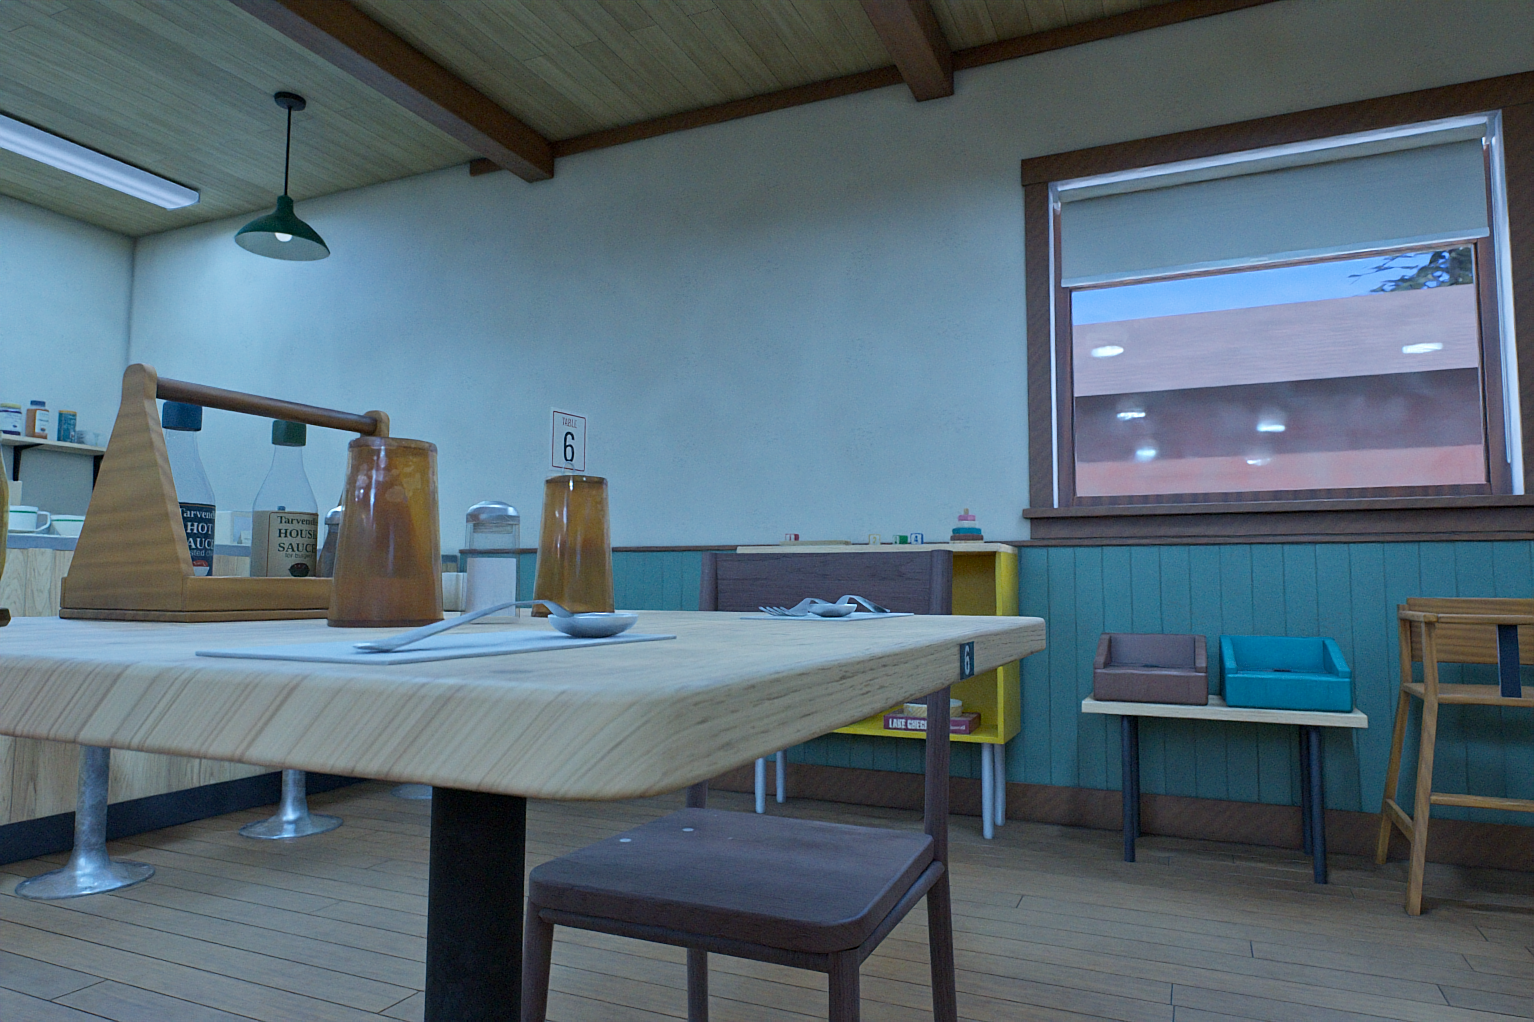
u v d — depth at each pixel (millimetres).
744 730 311
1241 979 1909
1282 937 2141
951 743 3332
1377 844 2732
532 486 4160
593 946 2066
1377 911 2318
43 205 4976
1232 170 3133
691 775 278
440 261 4479
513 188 4331
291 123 4079
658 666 331
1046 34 3367
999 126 3432
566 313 4156
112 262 5326
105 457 752
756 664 342
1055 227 3424
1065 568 3221
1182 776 3027
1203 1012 1758
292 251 3974
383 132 4156
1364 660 2850
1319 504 2887
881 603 1354
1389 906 2356
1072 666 3188
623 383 4008
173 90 3812
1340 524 2894
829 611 814
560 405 4132
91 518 755
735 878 1043
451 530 4328
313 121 4060
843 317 3623
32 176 4623
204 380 5102
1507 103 2796
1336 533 2896
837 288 3642
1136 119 3239
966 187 3464
